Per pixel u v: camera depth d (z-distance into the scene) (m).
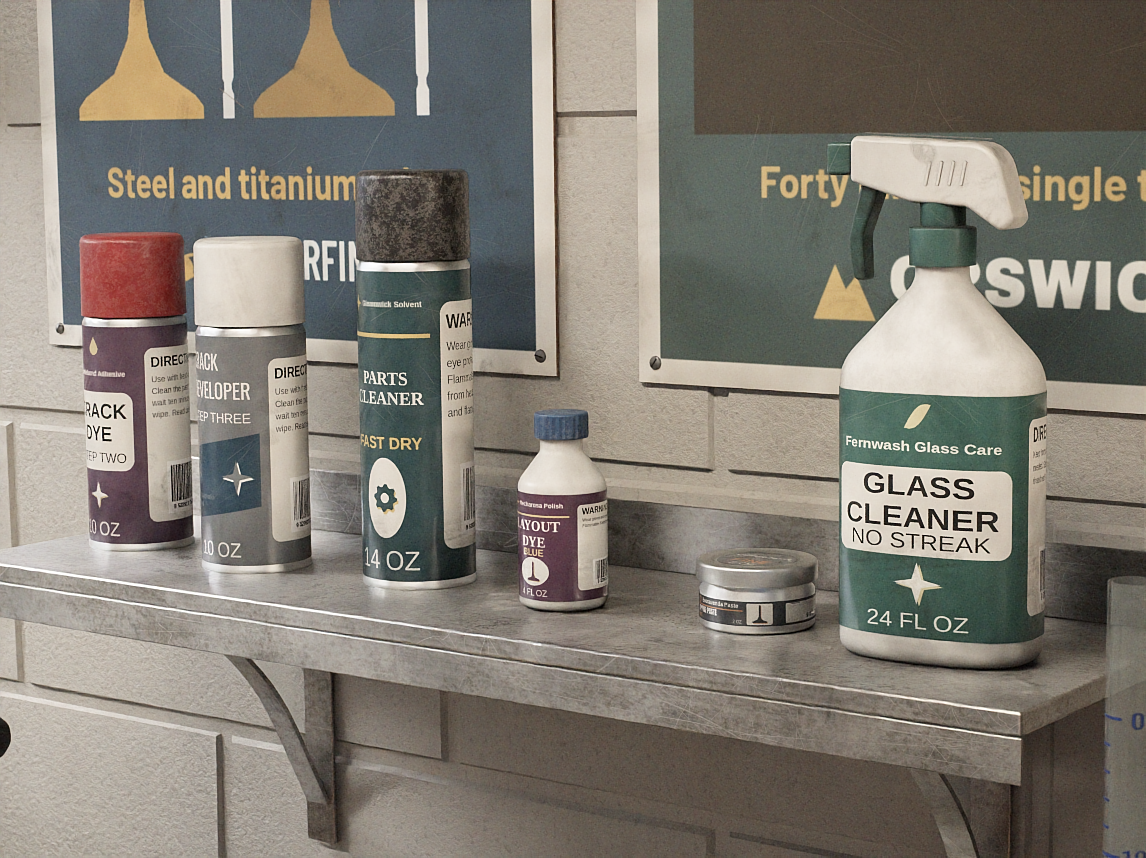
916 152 1.163
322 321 1.576
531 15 1.450
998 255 1.284
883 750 1.127
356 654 1.319
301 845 1.646
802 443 1.374
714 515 1.407
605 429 1.456
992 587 1.154
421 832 1.579
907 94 1.306
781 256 1.364
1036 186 1.267
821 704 1.145
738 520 1.397
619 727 1.473
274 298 1.426
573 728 1.494
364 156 1.540
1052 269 1.267
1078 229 1.256
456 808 1.559
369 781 1.602
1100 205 1.247
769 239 1.368
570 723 1.495
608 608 1.326
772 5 1.350
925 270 1.166
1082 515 1.281
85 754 1.767
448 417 1.378
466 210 1.381
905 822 1.360
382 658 1.308
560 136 1.455
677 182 1.400
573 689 1.232
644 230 1.418
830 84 1.334
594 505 1.312
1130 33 1.227
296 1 1.560
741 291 1.382
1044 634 1.245
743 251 1.379
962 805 1.337
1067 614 1.280
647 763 1.463
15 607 1.484
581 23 1.433
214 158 1.619
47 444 1.754
